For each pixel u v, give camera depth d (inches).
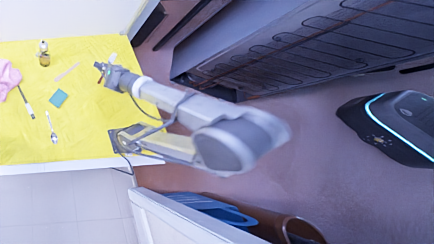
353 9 23.40
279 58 33.32
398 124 40.05
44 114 25.81
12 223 39.70
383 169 42.55
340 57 28.60
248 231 29.47
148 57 62.48
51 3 25.60
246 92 48.38
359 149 44.97
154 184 42.59
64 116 25.54
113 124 24.68
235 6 39.90
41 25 30.05
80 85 28.12
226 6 43.06
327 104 51.38
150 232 34.08
